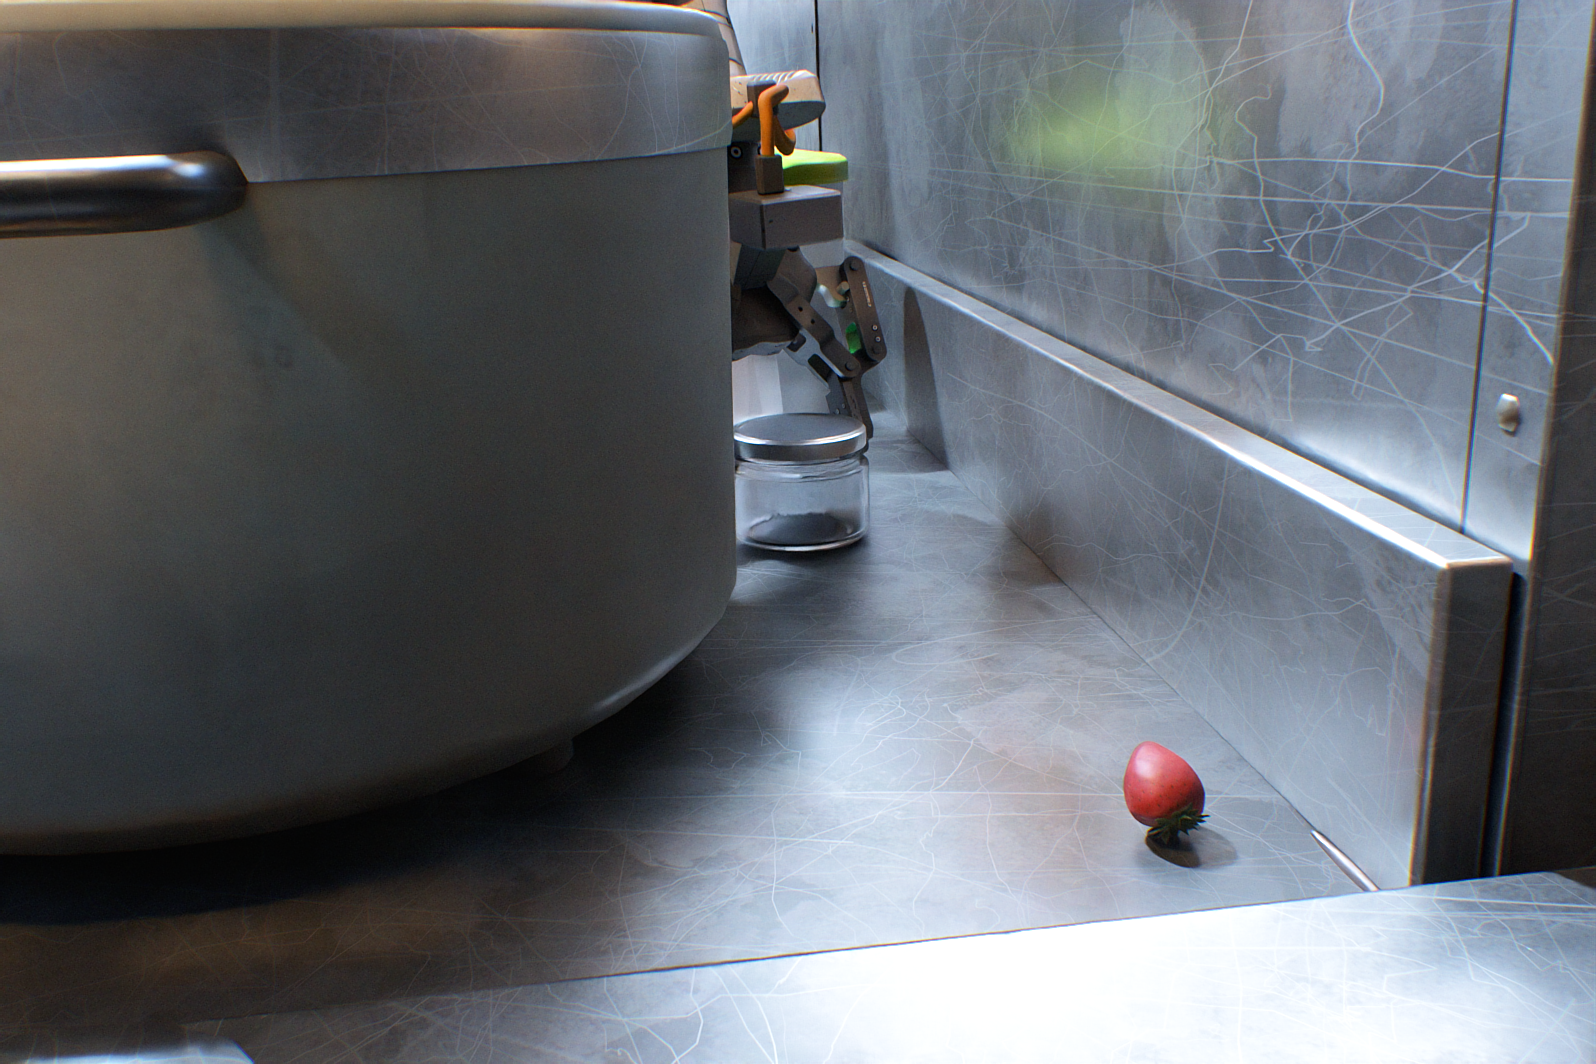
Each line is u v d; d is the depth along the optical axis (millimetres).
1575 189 328
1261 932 327
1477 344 371
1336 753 414
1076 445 623
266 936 396
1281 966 314
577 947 385
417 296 388
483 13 385
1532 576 354
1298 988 307
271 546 386
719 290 511
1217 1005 302
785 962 322
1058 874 412
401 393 392
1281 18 462
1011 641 589
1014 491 723
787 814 453
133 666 384
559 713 451
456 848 440
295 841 448
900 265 1022
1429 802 372
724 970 320
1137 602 563
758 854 430
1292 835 428
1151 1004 303
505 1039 299
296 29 355
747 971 319
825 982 315
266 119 356
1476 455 372
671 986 315
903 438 945
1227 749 485
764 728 516
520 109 395
